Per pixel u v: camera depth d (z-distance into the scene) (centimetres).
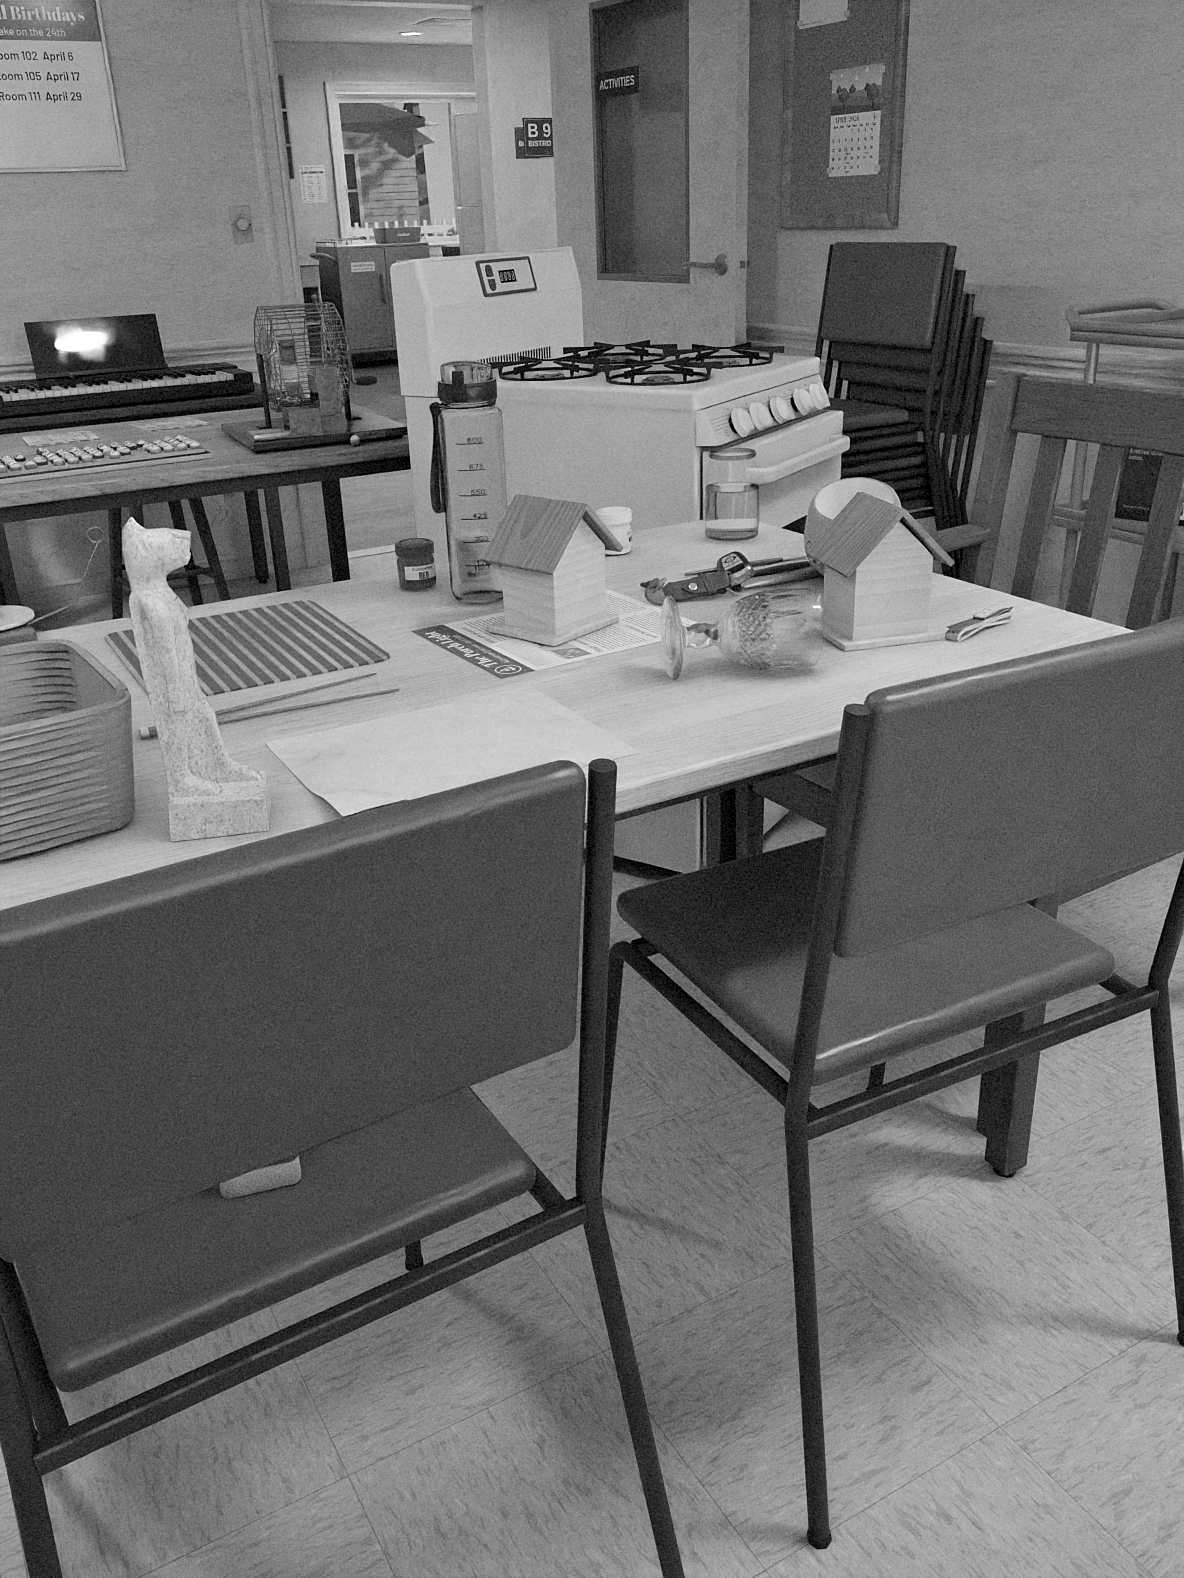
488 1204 108.9
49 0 390.3
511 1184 109.5
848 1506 130.8
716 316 427.3
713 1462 135.9
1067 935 140.2
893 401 357.6
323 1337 99.8
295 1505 133.0
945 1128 182.9
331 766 117.6
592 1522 130.2
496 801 85.4
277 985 82.4
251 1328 154.4
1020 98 328.7
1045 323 337.7
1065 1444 136.4
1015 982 132.4
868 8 363.6
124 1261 101.1
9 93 393.1
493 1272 161.2
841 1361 147.1
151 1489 135.3
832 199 393.0
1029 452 351.4
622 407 217.2
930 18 347.3
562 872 91.3
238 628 157.4
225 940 78.8
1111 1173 173.4
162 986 77.9
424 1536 129.4
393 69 1083.4
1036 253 335.2
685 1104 189.8
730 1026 207.3
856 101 375.3
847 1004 129.7
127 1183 83.2
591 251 479.0
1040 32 319.4
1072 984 134.7
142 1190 84.2
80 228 414.5
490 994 93.0
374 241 1132.2
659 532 196.3
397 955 86.6
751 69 412.7
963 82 342.8
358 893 82.5
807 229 407.2
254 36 419.4
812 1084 122.7
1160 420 190.9
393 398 917.2
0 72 390.2
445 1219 106.8
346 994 85.8
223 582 415.3
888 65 362.0
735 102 395.5
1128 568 332.4
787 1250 162.8
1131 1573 123.5
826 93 385.1
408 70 1089.5
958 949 138.4
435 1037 92.0
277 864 78.5
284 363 278.4
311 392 282.3
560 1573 125.4
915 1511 130.0
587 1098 104.7
